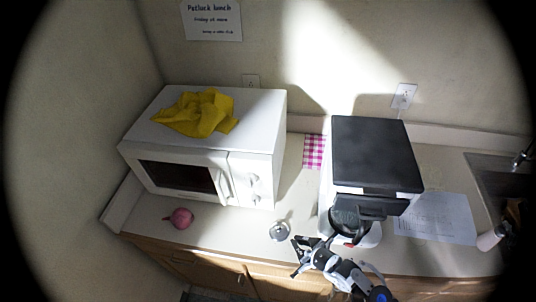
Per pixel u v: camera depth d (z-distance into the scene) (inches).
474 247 26.06
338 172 19.94
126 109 31.55
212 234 29.87
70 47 21.72
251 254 27.89
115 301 30.81
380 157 20.83
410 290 29.01
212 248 28.60
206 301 54.55
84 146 25.22
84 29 23.01
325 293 36.07
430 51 28.41
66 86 22.05
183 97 29.90
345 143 22.26
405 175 19.31
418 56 29.26
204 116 27.07
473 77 29.42
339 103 37.10
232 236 29.57
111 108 28.80
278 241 28.69
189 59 35.75
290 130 42.13
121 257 32.29
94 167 26.91
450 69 29.48
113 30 27.21
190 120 28.48
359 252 27.27
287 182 34.87
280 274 31.18
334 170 20.16
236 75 36.54
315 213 31.18
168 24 31.94
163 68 37.72
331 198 21.42
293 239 26.40
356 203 20.65
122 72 29.91
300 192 33.56
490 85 29.52
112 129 29.35
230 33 31.57
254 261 27.33
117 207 29.82
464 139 36.53
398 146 21.63
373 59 30.89
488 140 35.57
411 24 26.58
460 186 32.44
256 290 46.13
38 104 19.16
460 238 27.10
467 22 24.59
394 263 26.01
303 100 37.86
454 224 28.49
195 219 31.44
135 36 31.31
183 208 29.91
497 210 35.76
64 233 22.89
